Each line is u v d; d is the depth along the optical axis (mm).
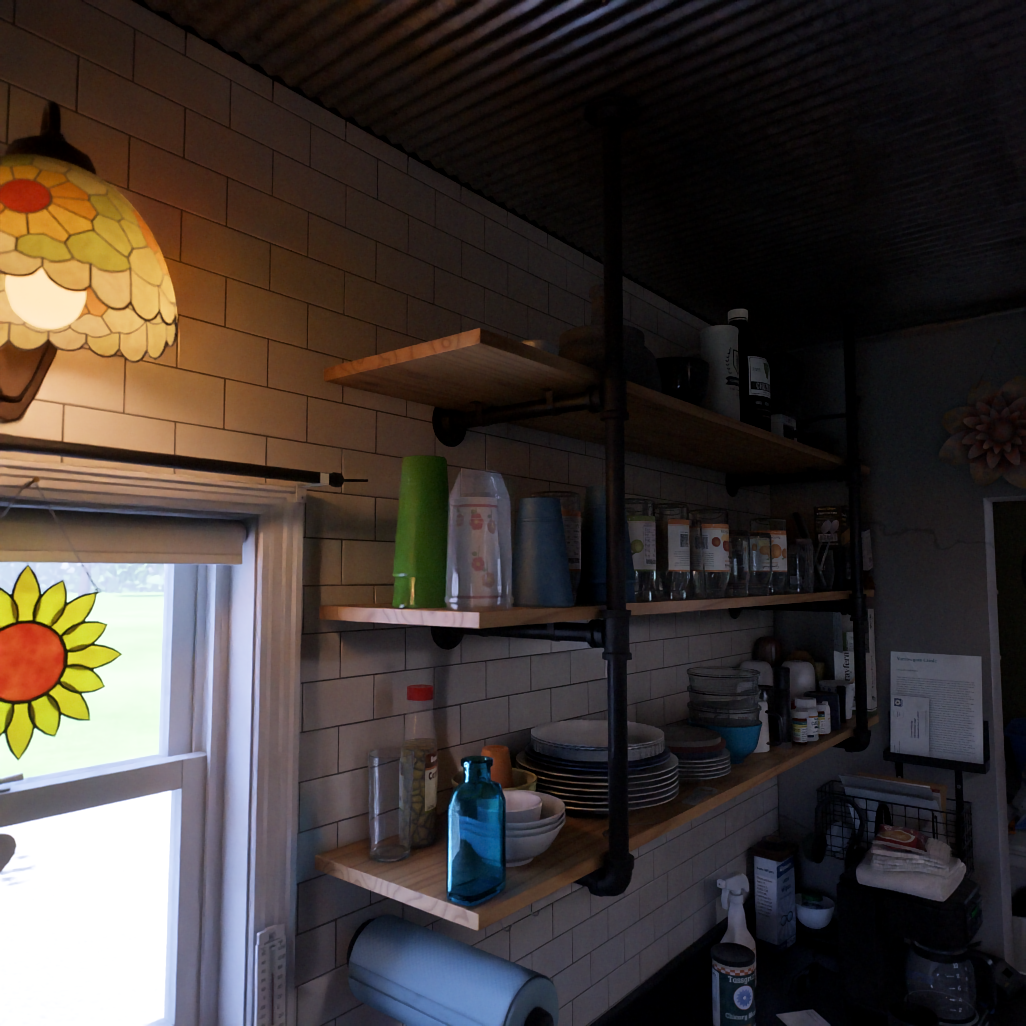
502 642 1401
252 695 1014
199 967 1012
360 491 1168
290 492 1054
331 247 1149
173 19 977
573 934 1521
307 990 1056
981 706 2006
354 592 1151
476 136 1225
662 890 1789
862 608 1941
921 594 2126
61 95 870
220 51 1025
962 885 1722
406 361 1015
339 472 1140
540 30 984
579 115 1168
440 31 990
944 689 2065
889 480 2194
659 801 1248
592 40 1003
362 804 1143
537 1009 945
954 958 1664
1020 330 2019
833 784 2239
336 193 1161
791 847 2096
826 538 2040
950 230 1566
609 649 1079
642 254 1679
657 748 1279
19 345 764
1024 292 1914
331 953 1089
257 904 994
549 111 1161
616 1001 1623
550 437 1542
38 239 598
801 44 1018
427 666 1256
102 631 844
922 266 1744
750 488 2287
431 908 929
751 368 1678
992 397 2037
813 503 2321
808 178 1362
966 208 1466
